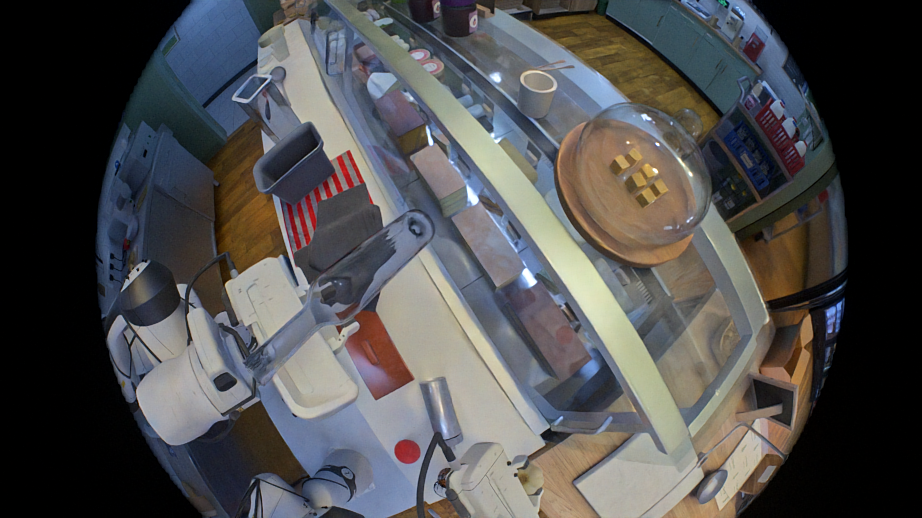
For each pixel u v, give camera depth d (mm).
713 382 248
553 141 918
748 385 471
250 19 1708
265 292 251
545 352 655
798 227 820
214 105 2214
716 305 553
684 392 495
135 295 114
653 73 2096
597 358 713
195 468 388
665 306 739
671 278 1494
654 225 260
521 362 742
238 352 196
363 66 1087
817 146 440
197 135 1581
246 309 228
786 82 868
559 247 285
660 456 425
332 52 1193
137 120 712
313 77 847
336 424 652
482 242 771
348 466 550
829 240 472
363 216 639
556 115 1856
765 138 755
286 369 217
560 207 787
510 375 539
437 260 611
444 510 1126
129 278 113
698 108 1976
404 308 594
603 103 347
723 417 455
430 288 606
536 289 701
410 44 1164
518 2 2144
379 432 513
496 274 745
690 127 1879
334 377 234
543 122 1833
